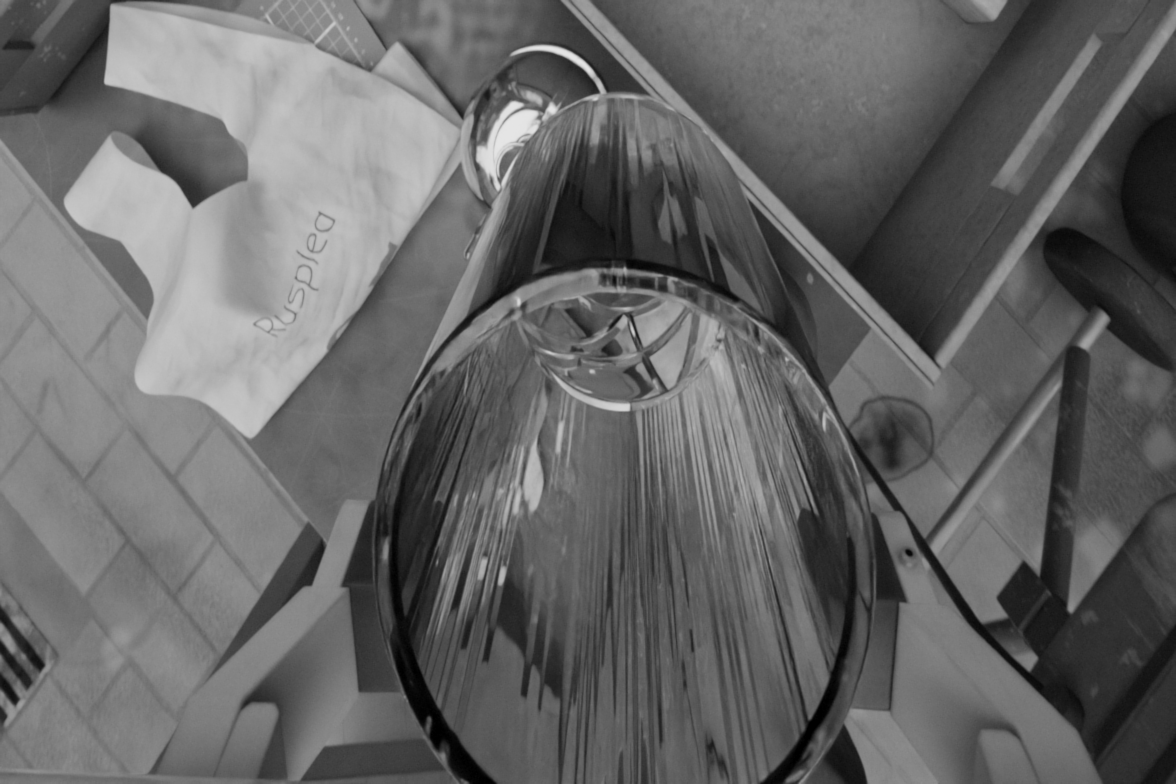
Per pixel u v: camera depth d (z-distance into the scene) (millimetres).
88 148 619
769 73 579
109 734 1208
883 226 563
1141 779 426
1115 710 456
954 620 115
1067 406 991
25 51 548
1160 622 468
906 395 1164
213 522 1212
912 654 117
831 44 578
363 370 601
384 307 602
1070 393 1001
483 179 510
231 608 1205
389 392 599
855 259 571
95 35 609
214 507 1212
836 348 583
